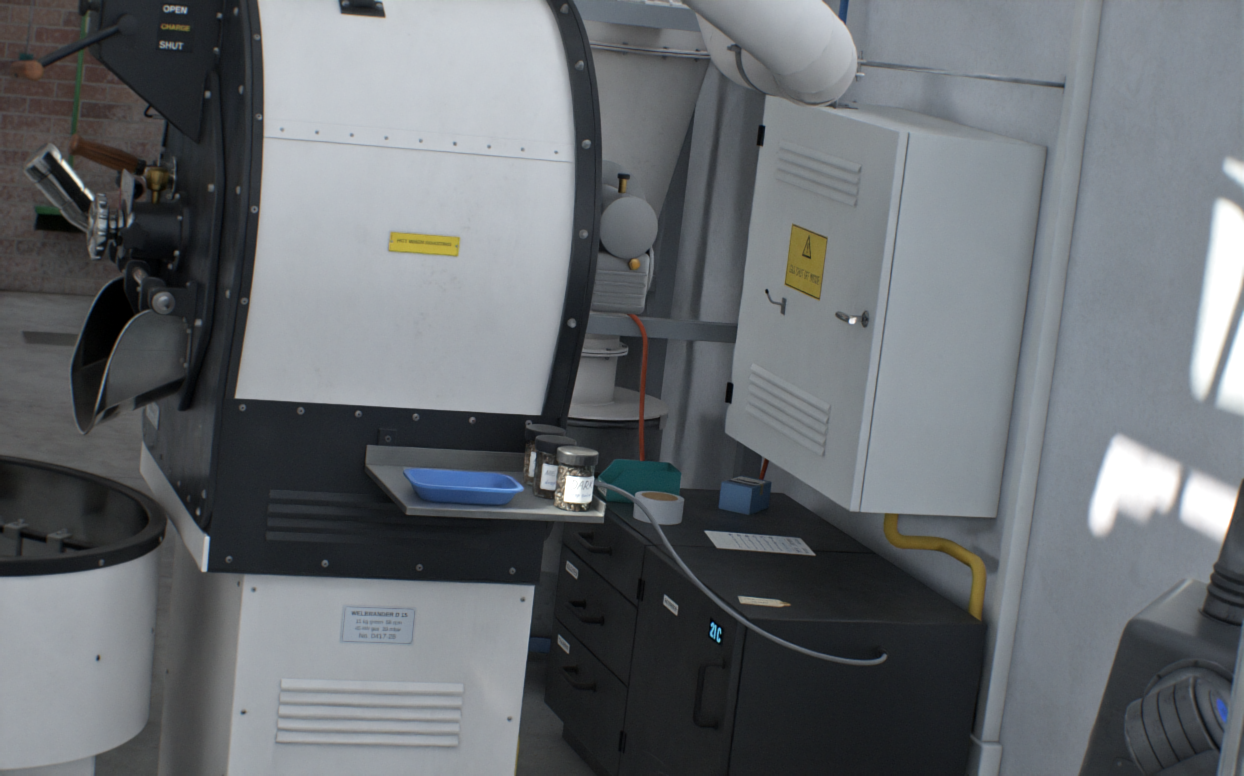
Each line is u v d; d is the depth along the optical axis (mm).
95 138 11524
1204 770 2842
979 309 5386
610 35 6337
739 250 6920
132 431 9025
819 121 5634
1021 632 5362
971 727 5362
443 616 4412
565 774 6021
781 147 5824
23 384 9579
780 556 5700
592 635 5953
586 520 4122
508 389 4335
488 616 4436
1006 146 5335
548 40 4370
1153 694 2897
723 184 7052
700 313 7160
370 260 4176
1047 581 5272
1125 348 5034
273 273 4135
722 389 6979
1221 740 2848
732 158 7001
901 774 5333
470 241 4220
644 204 4629
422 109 4215
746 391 5939
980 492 5467
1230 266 4695
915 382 5373
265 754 4363
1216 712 2855
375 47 4241
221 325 4178
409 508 4031
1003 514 5466
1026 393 5314
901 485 5408
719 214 7067
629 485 6030
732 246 6968
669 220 7081
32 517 4791
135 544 4308
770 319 5831
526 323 4288
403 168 4183
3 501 4798
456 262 4219
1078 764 5108
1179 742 2848
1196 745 2843
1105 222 5130
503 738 4487
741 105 6961
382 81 4211
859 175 5427
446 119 4223
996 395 5435
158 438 4683
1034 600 5319
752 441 5890
